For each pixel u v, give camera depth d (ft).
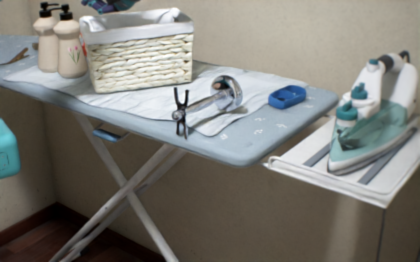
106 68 3.817
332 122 3.438
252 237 5.362
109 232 7.023
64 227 7.513
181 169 5.710
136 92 3.921
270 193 4.996
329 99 3.643
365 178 2.753
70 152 7.034
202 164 5.470
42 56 4.385
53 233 7.395
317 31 4.057
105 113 3.658
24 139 7.031
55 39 4.360
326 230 4.695
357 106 2.767
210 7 4.675
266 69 4.523
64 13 4.125
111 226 7.022
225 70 4.237
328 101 3.620
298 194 4.773
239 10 4.481
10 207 7.156
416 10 3.446
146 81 3.922
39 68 4.445
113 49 3.770
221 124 3.334
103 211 4.738
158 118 3.466
